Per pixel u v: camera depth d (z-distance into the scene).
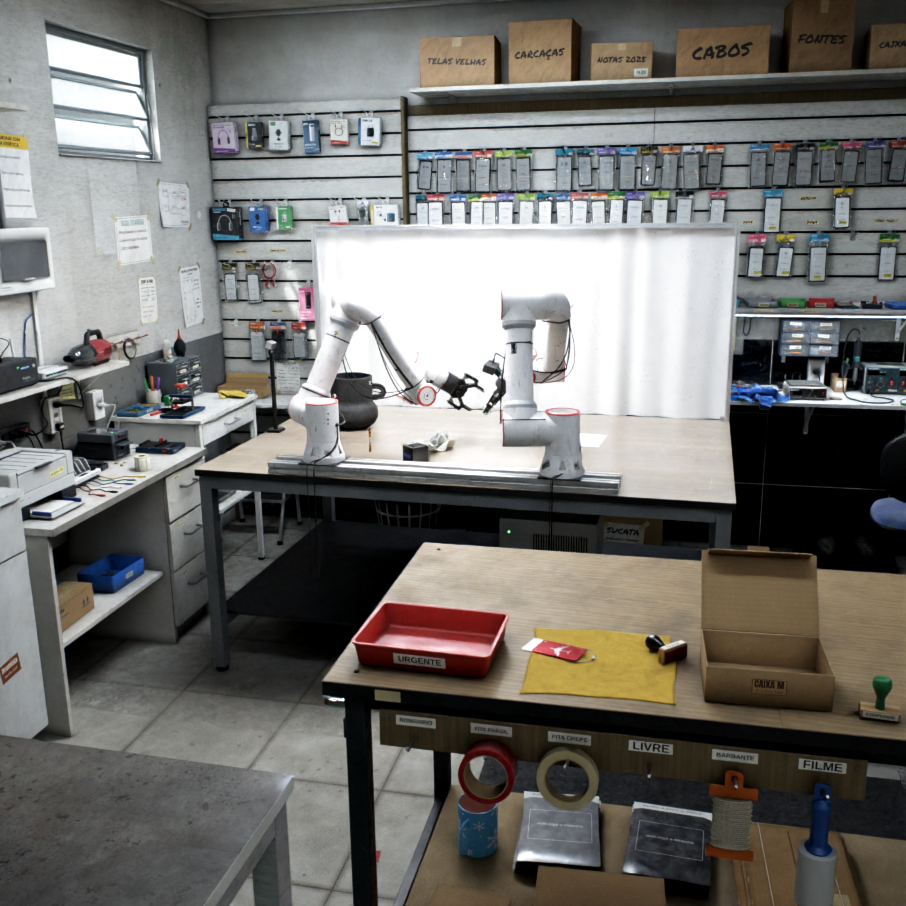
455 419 4.256
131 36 4.281
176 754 3.152
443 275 4.356
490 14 4.645
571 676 1.758
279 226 5.012
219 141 4.958
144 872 1.254
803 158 4.458
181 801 1.403
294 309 5.148
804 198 4.510
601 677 1.753
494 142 4.767
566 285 4.229
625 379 4.260
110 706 3.460
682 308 4.110
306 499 5.485
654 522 4.813
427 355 4.453
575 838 2.282
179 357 4.644
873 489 4.770
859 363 4.508
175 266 4.744
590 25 4.556
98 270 4.110
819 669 1.731
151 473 3.693
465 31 4.689
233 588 4.511
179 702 3.481
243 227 5.102
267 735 3.257
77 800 1.408
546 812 2.381
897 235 4.451
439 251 4.333
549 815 2.369
